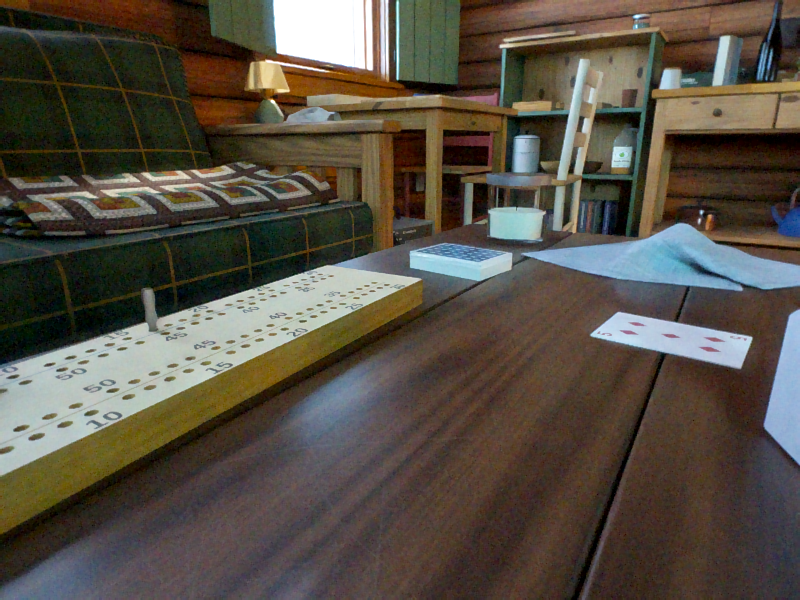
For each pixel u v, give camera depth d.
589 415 0.250
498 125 2.341
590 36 2.446
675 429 0.237
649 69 2.358
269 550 0.168
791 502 0.189
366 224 1.248
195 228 0.883
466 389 0.277
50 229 0.739
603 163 2.833
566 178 1.828
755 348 0.330
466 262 0.498
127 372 0.251
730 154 2.530
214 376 0.246
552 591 0.152
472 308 0.413
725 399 0.265
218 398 0.251
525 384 0.282
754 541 0.171
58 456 0.188
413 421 0.245
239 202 1.028
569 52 2.788
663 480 0.202
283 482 0.202
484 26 3.032
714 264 0.483
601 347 0.333
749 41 2.388
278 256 1.017
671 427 0.239
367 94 2.646
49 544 0.171
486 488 0.197
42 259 0.670
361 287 0.397
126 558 0.165
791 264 0.550
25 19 1.231
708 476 0.204
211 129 1.544
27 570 0.160
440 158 1.905
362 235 1.242
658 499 0.191
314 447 0.225
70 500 0.193
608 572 0.159
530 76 2.930
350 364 0.309
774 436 0.227
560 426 0.240
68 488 0.193
